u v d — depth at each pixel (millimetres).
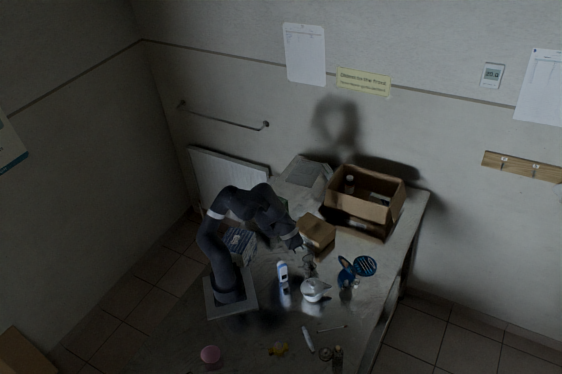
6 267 2124
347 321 1616
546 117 1629
